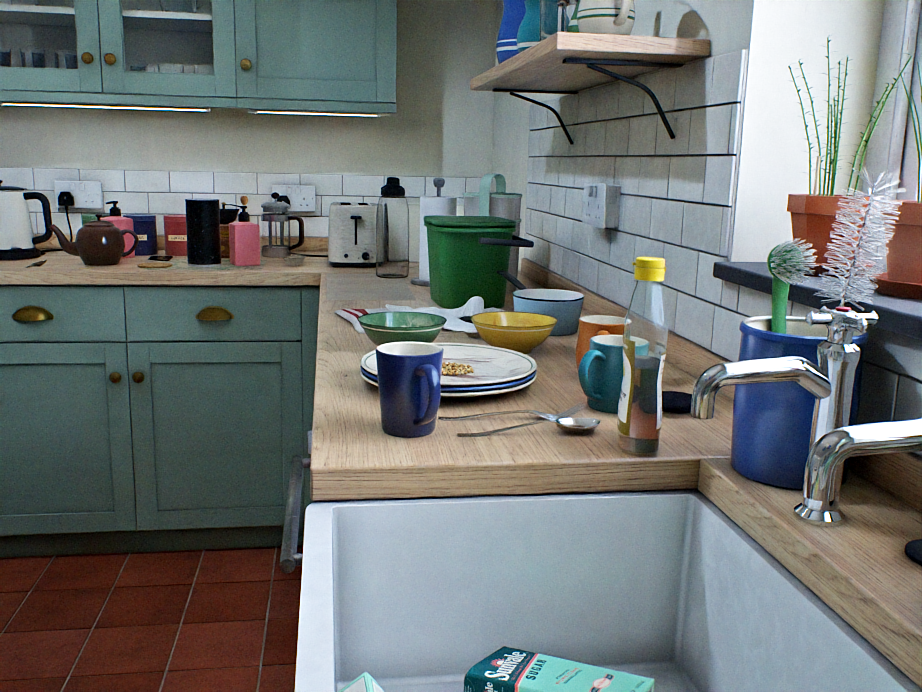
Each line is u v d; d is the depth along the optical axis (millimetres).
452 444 1052
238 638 2308
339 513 968
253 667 2179
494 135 3180
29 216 2775
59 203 2990
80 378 2596
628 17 1420
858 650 707
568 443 1066
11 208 2706
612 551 1025
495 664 926
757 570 872
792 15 1256
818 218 1142
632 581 1037
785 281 969
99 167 3037
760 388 927
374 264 2740
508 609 1021
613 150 1824
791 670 807
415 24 3089
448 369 1312
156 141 3046
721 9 1347
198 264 2652
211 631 2339
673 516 1028
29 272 2487
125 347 2588
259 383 2675
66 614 2407
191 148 3068
